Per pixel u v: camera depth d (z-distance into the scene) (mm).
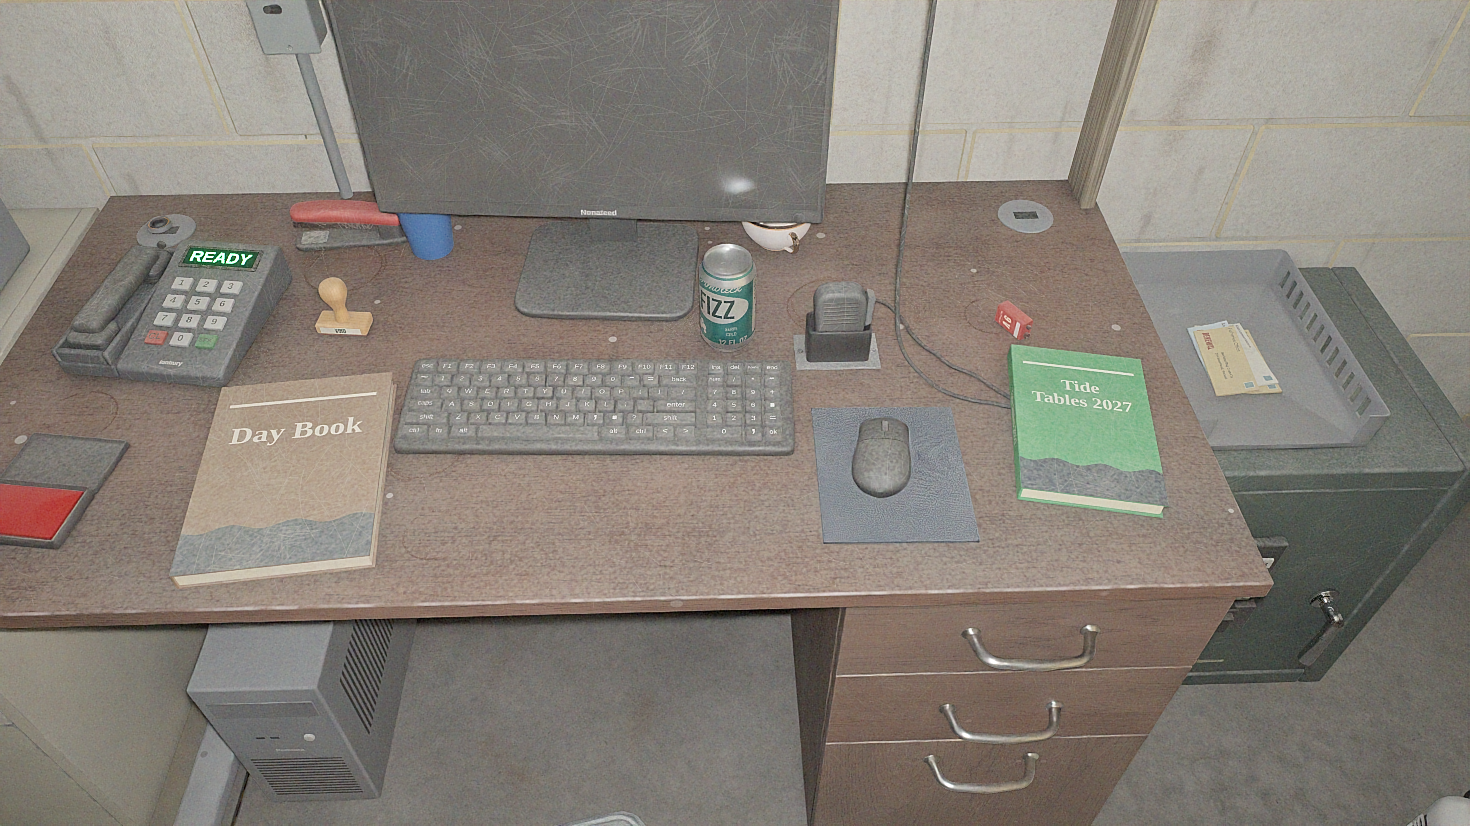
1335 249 1624
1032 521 1077
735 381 1184
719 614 1848
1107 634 1123
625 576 1030
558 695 1740
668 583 1024
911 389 1209
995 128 1450
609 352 1252
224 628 1415
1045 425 1137
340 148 1438
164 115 1395
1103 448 1116
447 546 1055
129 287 1246
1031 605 1077
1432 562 1925
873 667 1160
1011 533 1066
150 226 1410
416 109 1167
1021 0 1313
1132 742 1315
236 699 1369
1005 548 1053
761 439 1134
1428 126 1462
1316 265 1642
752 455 1136
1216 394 1427
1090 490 1076
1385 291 1685
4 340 1297
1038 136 1455
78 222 1465
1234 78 1401
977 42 1353
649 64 1120
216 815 1566
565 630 1826
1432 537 1457
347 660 1472
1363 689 1747
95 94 1370
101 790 1469
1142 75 1394
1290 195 1541
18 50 1323
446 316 1297
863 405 1191
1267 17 1339
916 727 1268
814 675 1401
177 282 1264
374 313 1301
